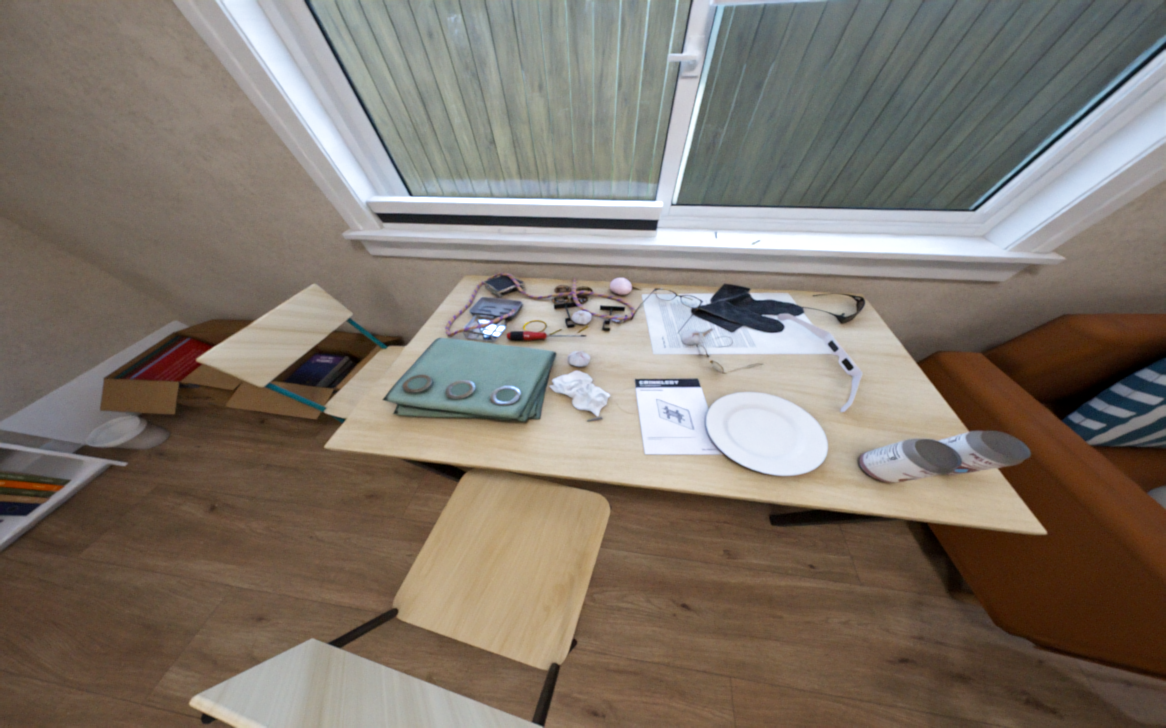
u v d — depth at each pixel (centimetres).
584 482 122.1
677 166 79.5
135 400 124.9
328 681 39.7
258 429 143.5
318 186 86.9
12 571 106.3
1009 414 78.0
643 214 84.4
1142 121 60.0
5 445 105.6
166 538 112.2
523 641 60.3
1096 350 73.9
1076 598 65.0
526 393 62.4
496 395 61.3
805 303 88.4
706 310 84.1
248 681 37.0
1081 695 80.1
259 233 107.4
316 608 96.9
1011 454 45.0
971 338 109.5
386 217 96.3
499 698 82.6
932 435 58.9
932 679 82.8
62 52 67.3
